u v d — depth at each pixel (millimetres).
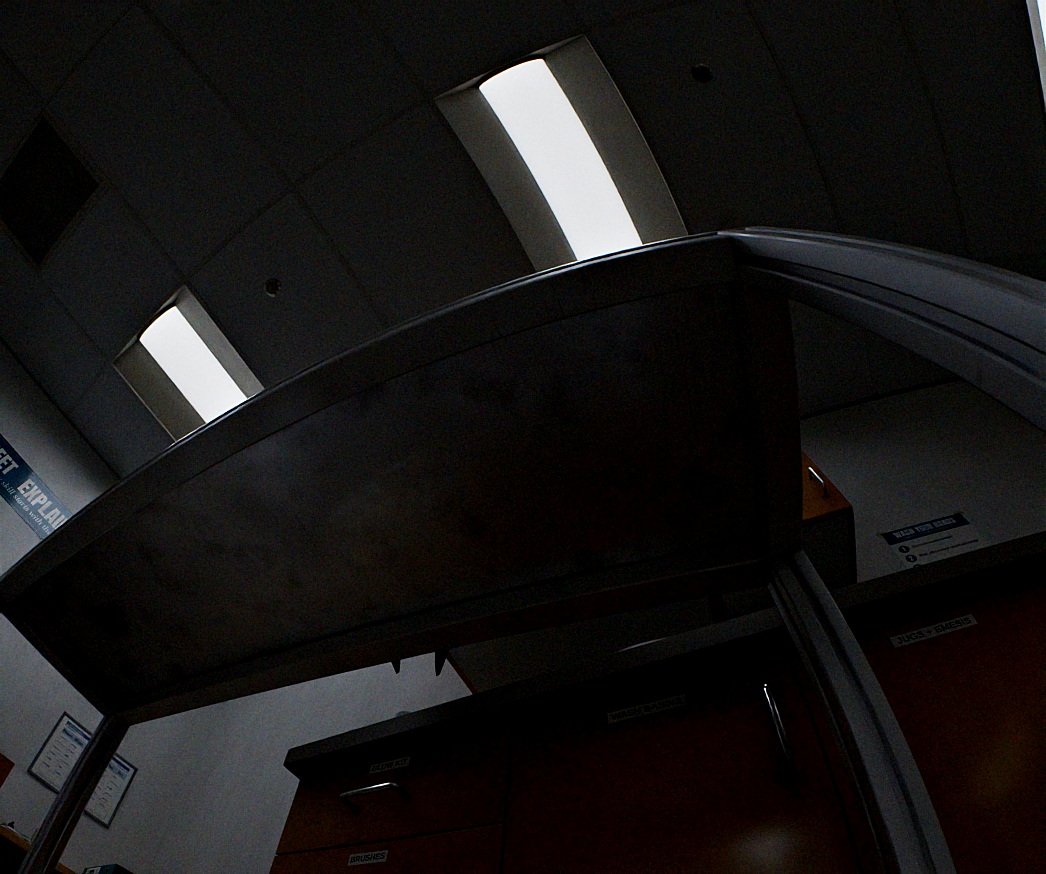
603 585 535
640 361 385
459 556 568
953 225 954
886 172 922
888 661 466
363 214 1460
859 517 1335
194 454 460
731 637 564
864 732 316
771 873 418
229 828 2016
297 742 2148
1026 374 83
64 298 1645
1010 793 317
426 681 1945
